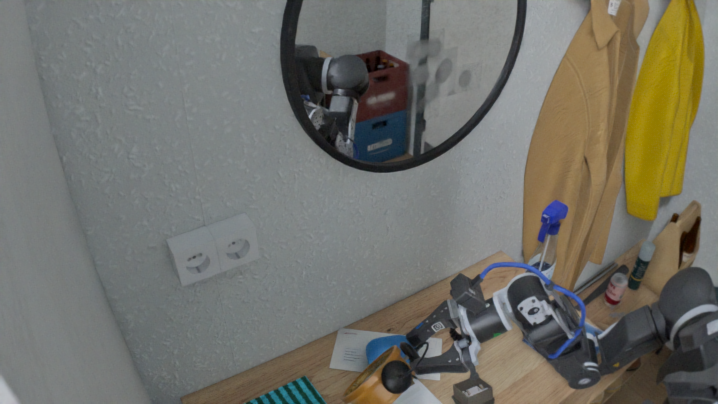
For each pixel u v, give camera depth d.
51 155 0.461
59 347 0.149
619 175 1.196
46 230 0.232
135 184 0.719
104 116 0.649
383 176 0.975
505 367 1.022
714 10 1.428
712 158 1.647
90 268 0.564
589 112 1.119
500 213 1.252
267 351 1.040
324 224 0.954
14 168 0.177
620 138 1.134
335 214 0.956
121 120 0.665
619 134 1.134
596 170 1.155
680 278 0.729
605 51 1.050
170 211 0.771
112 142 0.672
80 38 0.584
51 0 0.540
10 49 0.259
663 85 1.328
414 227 1.096
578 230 1.243
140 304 0.820
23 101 0.286
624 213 1.728
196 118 0.724
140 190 0.728
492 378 1.001
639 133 1.446
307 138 0.843
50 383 0.112
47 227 0.241
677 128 1.366
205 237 0.793
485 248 1.291
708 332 0.472
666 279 1.651
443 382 1.000
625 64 1.076
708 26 1.485
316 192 0.907
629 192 1.521
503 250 1.346
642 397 1.818
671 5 1.216
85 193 0.683
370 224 1.019
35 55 0.561
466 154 1.074
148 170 0.721
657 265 1.676
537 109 1.138
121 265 0.767
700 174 1.718
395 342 1.055
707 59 1.542
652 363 1.958
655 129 1.391
